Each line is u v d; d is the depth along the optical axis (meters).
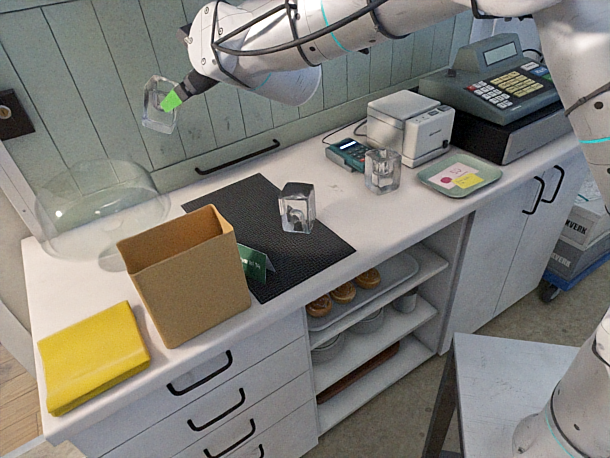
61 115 0.904
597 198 1.541
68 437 0.654
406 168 1.121
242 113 1.140
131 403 0.753
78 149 0.958
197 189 1.142
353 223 0.957
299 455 1.301
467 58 1.183
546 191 1.284
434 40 1.392
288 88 0.648
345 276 0.847
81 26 0.841
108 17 0.858
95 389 0.669
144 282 0.618
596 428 0.491
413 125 1.037
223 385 0.882
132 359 0.691
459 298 1.353
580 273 1.723
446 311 1.400
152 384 0.697
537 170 1.079
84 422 0.656
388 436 1.434
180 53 0.971
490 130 1.060
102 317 0.774
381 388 1.450
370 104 1.150
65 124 0.917
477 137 1.103
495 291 1.505
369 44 0.471
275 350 0.921
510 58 1.211
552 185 1.285
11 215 0.997
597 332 0.422
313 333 1.093
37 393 1.706
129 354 0.710
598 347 0.427
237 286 0.733
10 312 1.108
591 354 0.469
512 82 1.121
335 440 1.440
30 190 0.939
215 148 1.150
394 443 1.414
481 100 1.068
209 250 0.656
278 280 0.832
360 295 1.176
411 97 1.153
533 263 1.572
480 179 1.038
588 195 1.560
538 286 1.885
